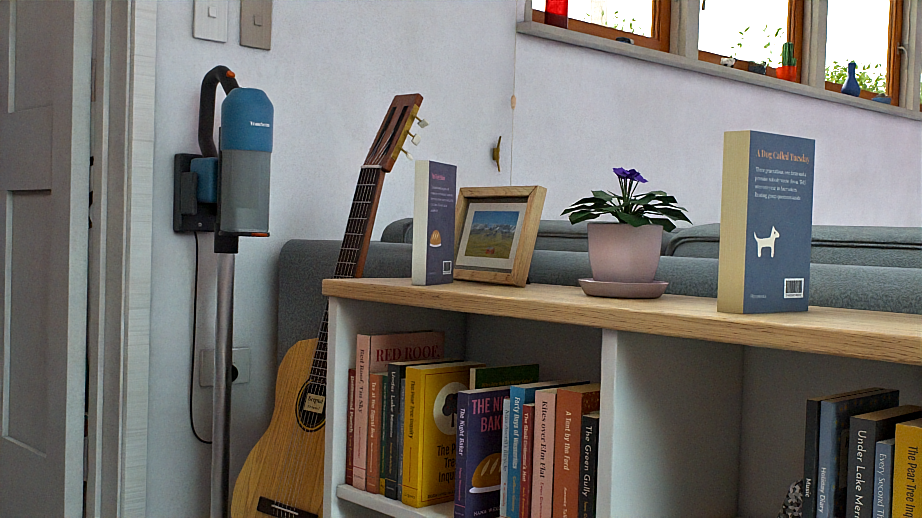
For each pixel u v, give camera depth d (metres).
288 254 2.206
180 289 2.150
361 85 2.445
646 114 3.195
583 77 2.986
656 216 3.252
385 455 1.523
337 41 2.392
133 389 2.074
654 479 1.235
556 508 1.272
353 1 2.418
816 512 1.018
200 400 2.193
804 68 4.001
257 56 2.250
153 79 2.074
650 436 1.226
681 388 1.265
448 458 1.498
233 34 2.208
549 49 2.883
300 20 2.321
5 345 2.426
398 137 1.909
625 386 1.189
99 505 2.132
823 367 1.278
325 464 1.586
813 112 3.888
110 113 2.103
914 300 1.224
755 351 1.348
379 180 1.891
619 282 1.329
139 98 2.056
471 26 2.678
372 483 1.535
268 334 2.300
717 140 3.464
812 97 3.878
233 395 2.247
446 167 1.520
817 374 1.284
